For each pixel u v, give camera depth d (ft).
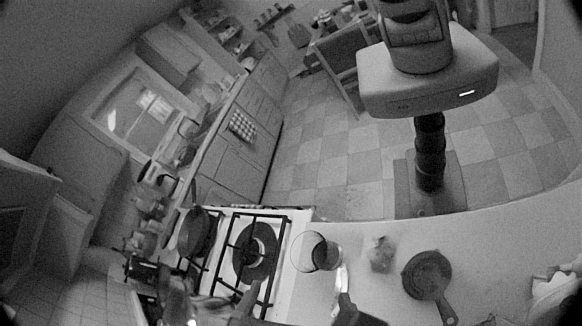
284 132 8.071
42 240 0.810
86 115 3.317
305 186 5.608
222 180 5.040
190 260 2.141
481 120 2.886
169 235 2.903
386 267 0.897
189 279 1.906
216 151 5.069
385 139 4.671
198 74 7.018
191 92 6.641
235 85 6.484
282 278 1.372
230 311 1.153
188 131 6.271
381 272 0.897
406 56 0.978
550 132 1.258
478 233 0.619
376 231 1.080
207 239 2.365
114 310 1.179
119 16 2.741
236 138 5.760
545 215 0.302
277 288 1.334
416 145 2.068
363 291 0.887
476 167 2.618
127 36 3.974
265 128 6.991
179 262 2.321
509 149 2.115
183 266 2.364
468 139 3.000
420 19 0.739
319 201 4.974
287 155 7.029
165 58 4.901
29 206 0.617
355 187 4.509
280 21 8.152
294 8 7.346
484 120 2.822
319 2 6.887
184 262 2.408
